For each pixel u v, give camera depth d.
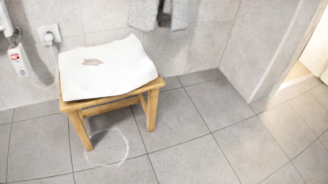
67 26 0.622
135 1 0.533
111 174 0.619
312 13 0.621
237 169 0.681
